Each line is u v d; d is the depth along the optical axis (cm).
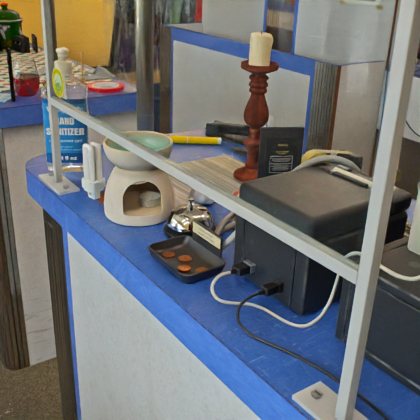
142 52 124.8
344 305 68.7
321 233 70.4
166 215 98.8
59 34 611.2
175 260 86.9
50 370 202.0
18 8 578.4
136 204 101.1
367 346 66.9
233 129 140.2
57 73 101.2
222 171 122.3
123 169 95.9
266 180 79.9
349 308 68.1
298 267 72.5
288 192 76.3
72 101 112.9
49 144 116.2
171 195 99.4
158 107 403.7
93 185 104.7
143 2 120.5
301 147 108.0
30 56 236.6
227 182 116.7
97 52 642.4
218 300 76.7
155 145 101.5
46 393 191.6
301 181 80.0
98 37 636.7
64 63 111.2
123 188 95.6
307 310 74.5
